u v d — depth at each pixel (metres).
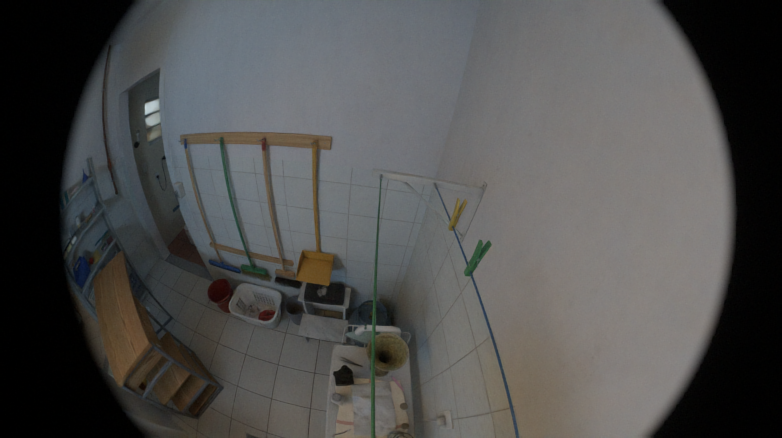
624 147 0.164
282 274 1.447
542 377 0.235
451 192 0.864
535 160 0.379
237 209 1.163
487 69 0.587
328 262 1.395
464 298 0.612
